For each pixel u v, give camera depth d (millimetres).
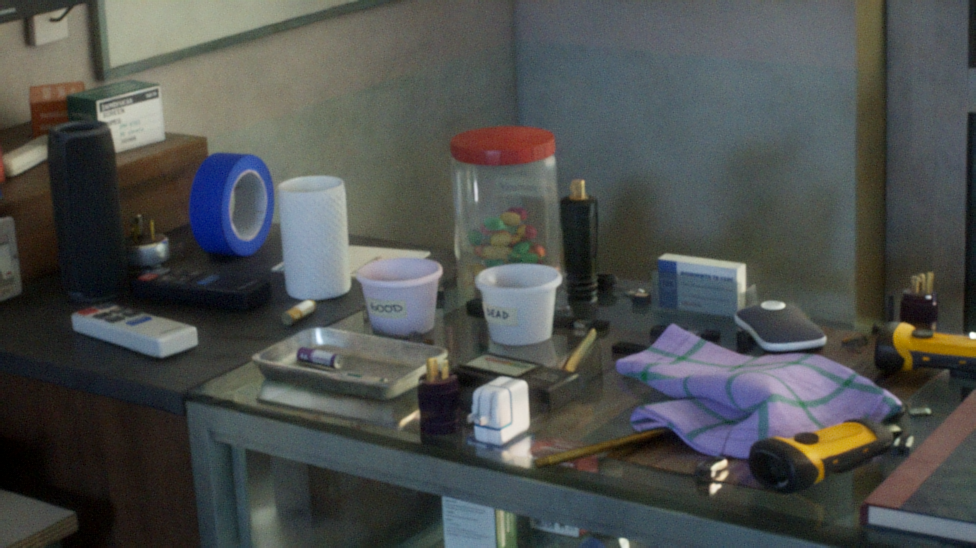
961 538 1502
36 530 1898
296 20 3014
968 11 3062
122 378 1945
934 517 1505
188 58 2857
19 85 2598
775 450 1593
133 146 2430
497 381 1751
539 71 3518
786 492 1591
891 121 3286
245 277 2162
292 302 2148
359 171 3219
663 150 3416
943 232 3187
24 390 2049
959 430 1660
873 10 3199
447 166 3415
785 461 1584
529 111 3554
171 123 2847
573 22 3450
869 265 3315
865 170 3251
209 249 2304
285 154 3063
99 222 2151
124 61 2732
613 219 3514
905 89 3255
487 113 3491
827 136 3229
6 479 2109
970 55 3083
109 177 2150
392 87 3260
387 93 3251
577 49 3460
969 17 3066
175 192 2437
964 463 1594
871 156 3264
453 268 2244
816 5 3175
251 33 2935
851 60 3167
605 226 3528
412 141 3324
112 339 2034
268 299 2162
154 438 1951
